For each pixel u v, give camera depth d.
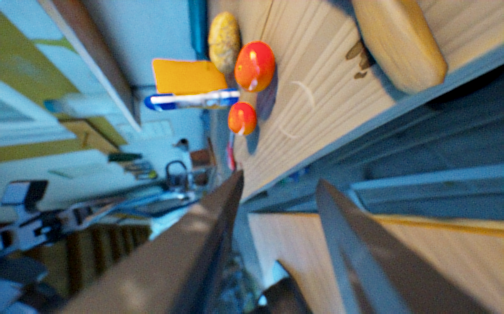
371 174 0.933
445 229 0.172
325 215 0.059
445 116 0.463
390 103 0.122
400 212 0.858
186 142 0.712
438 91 0.119
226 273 4.275
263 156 0.320
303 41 0.183
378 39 0.110
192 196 1.456
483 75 0.413
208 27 0.546
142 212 3.662
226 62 0.330
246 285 4.504
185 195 1.505
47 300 0.359
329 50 0.157
